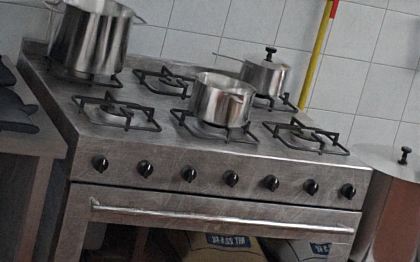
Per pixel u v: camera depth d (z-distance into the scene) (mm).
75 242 3127
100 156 3065
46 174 3053
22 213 3430
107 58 3442
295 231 3374
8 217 3563
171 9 3887
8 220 3559
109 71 3466
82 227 3119
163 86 3641
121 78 3643
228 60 4031
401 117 4378
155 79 3735
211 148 3204
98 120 3181
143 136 3150
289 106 3846
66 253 3129
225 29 3985
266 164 3274
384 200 3814
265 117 3643
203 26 3951
